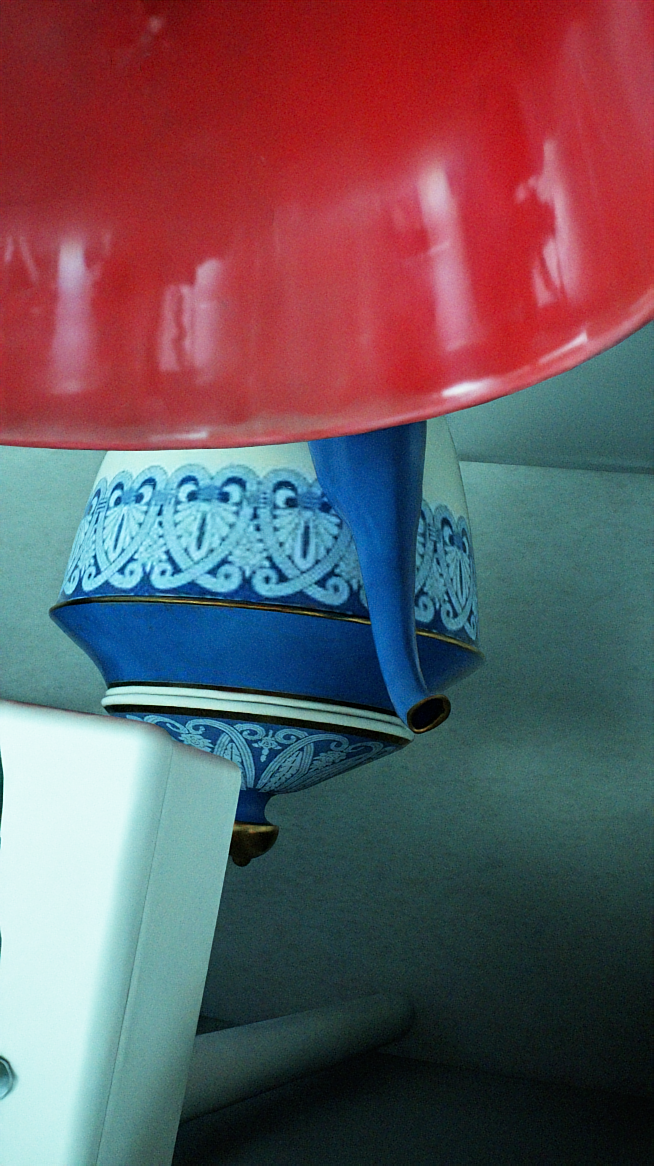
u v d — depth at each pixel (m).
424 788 0.549
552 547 0.560
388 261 0.288
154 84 0.325
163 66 0.323
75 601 0.401
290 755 0.397
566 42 0.233
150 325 0.325
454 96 0.270
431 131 0.277
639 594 0.541
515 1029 0.507
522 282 0.254
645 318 0.220
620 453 0.545
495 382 0.261
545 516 0.565
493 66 0.258
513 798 0.535
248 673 0.383
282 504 0.382
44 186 0.335
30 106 0.334
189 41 0.320
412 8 0.277
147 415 0.323
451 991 0.520
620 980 0.498
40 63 0.333
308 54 0.302
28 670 0.629
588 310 0.235
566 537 0.559
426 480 0.402
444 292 0.274
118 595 0.388
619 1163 0.347
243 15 0.311
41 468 0.658
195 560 0.380
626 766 0.523
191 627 0.379
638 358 0.554
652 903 0.503
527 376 0.253
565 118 0.237
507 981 0.514
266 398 0.308
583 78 0.230
